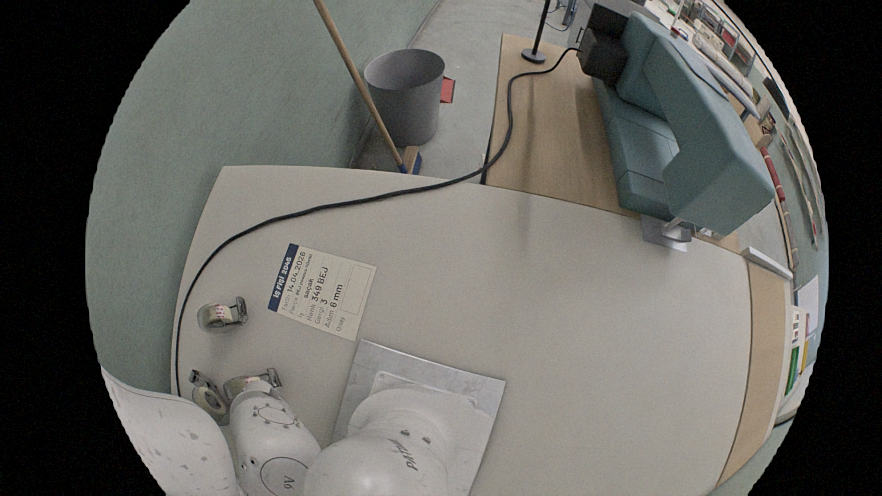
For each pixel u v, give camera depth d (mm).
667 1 1302
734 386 368
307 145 906
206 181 460
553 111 543
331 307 396
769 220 1618
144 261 285
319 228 434
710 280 444
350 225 438
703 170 270
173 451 56
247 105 522
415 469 116
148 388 244
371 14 987
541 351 393
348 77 1047
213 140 443
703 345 400
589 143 521
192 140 369
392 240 433
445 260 428
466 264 428
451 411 286
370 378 361
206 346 355
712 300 430
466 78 1676
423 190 458
